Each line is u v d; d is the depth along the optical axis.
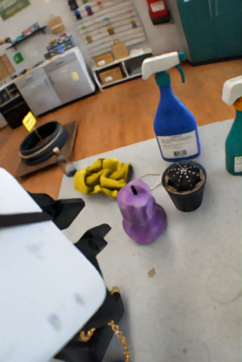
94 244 0.141
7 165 2.952
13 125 3.843
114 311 0.104
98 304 0.084
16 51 3.116
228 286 0.312
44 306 0.059
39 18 2.737
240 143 0.389
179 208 0.443
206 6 2.274
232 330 0.261
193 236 0.401
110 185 0.526
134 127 2.367
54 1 2.567
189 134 0.477
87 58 3.369
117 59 3.171
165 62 0.372
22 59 3.209
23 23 2.765
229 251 0.353
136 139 2.201
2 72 3.365
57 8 2.648
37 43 3.064
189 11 2.340
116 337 0.317
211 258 0.358
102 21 2.852
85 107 3.253
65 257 0.091
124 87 3.284
